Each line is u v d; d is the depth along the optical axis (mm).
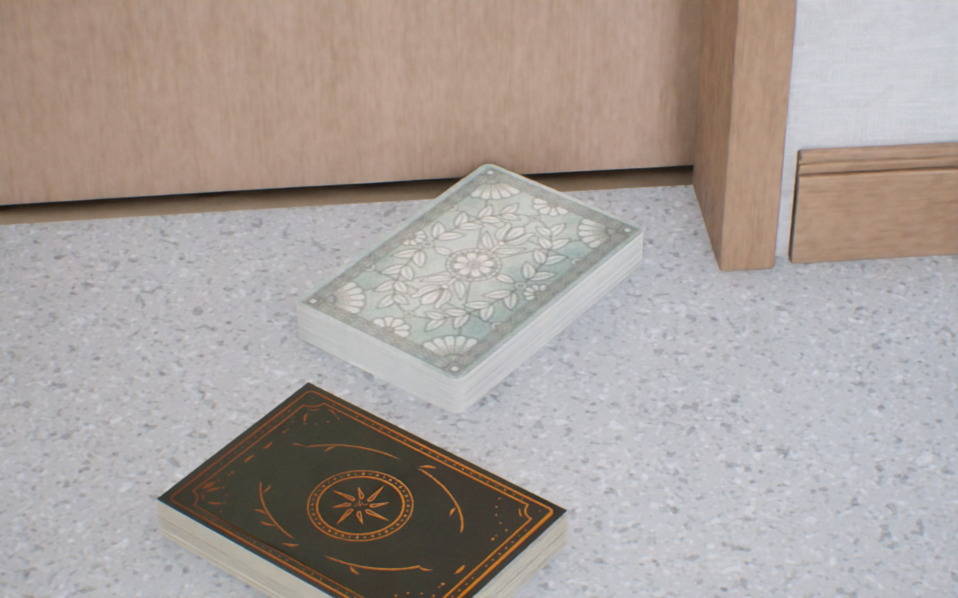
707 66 993
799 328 965
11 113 998
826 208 985
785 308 976
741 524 866
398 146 1031
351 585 813
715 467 893
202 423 914
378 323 938
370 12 987
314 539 832
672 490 882
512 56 1008
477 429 911
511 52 1007
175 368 942
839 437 907
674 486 884
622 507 874
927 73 956
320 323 945
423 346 926
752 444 904
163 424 913
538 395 929
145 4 973
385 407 922
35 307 976
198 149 1020
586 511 872
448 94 1017
